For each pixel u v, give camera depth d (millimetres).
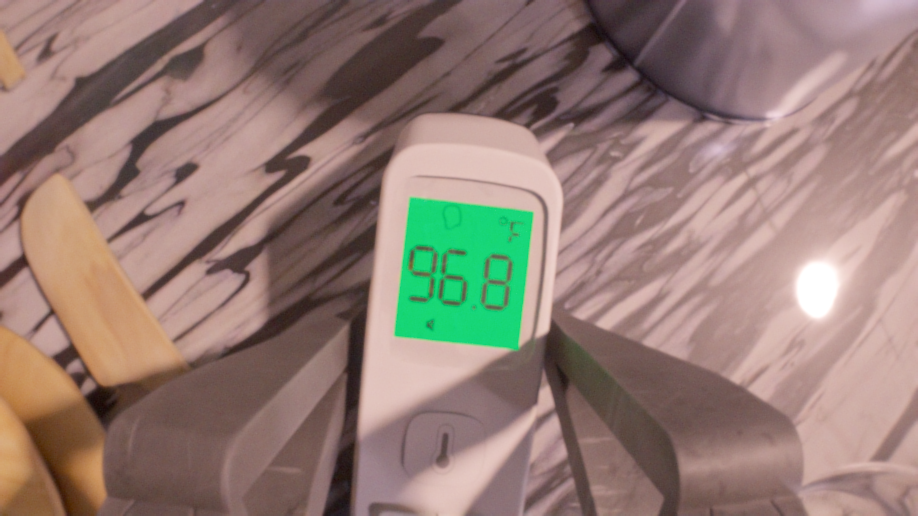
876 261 171
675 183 168
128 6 163
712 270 165
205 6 165
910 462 161
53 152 154
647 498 104
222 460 68
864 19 109
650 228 165
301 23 167
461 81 168
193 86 161
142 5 164
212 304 152
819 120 177
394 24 169
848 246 171
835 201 173
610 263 163
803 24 117
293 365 98
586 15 175
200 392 83
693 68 153
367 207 159
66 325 142
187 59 162
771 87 148
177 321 150
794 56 130
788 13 116
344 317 130
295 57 165
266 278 154
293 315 153
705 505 70
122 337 141
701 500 69
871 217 174
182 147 158
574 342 114
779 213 170
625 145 169
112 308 142
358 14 169
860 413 162
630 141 169
